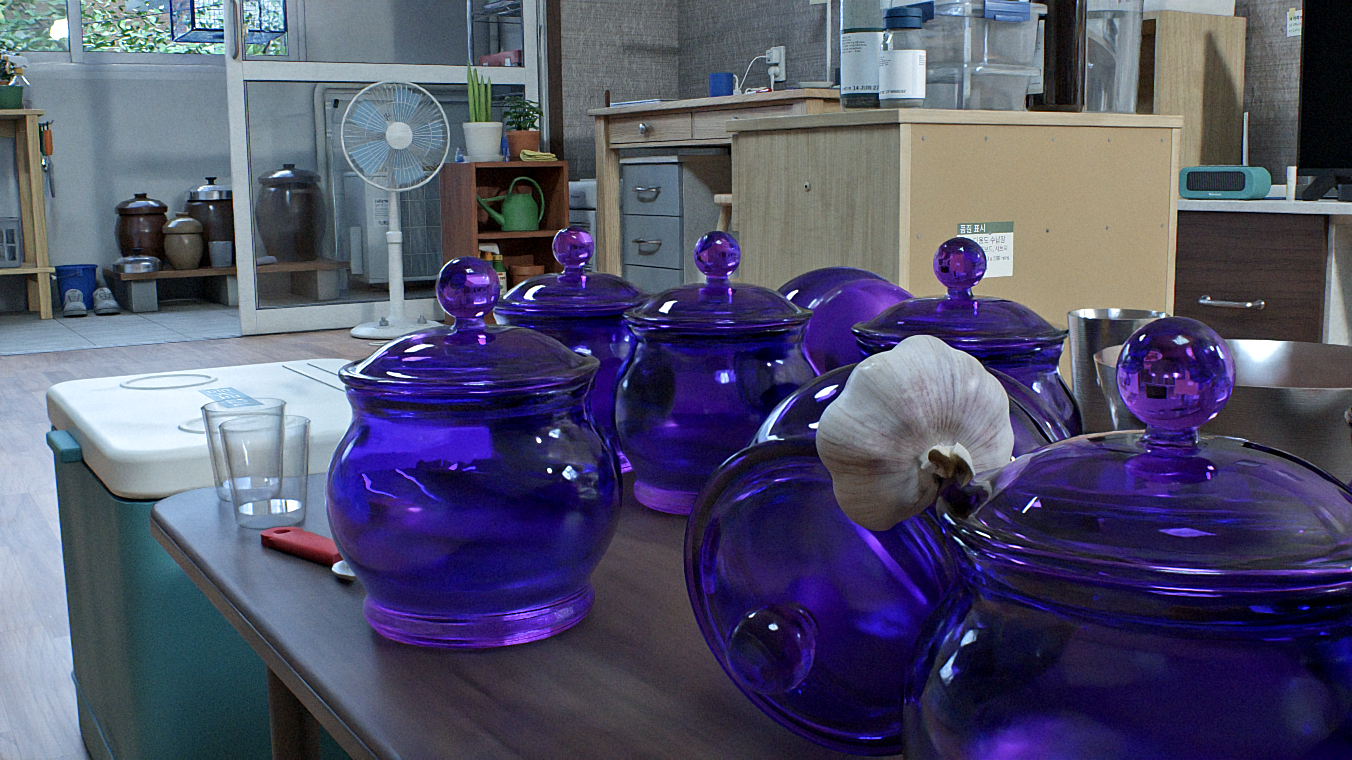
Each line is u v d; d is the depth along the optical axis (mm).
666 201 4301
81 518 1082
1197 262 2771
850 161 1444
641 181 4421
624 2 4978
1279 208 2584
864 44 1446
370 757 453
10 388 3390
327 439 968
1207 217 2740
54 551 1882
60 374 3625
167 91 5683
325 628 567
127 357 3955
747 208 1615
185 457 915
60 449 1021
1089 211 1539
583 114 4946
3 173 5382
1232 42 3024
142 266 5273
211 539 709
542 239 4744
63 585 1722
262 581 634
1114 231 1565
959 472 338
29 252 5408
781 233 1562
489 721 469
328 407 1071
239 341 4303
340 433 974
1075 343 951
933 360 368
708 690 495
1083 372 948
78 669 1206
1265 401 678
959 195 1428
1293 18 2959
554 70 4855
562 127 4900
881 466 363
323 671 518
